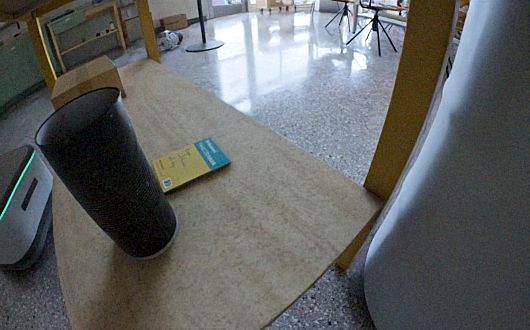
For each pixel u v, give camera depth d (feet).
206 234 0.970
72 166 0.493
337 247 0.898
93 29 8.530
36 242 1.501
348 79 4.601
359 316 1.392
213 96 1.975
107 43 9.472
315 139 3.053
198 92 2.061
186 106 1.865
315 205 1.073
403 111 0.797
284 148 1.400
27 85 6.250
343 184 1.163
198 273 0.828
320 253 0.883
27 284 1.317
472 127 0.565
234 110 1.767
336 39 7.478
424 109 0.720
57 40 7.289
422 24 0.575
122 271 0.803
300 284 0.788
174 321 0.667
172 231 0.931
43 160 2.942
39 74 6.532
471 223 0.553
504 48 0.375
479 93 0.524
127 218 0.692
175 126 1.639
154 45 3.232
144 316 0.666
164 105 1.912
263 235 0.963
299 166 1.278
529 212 0.321
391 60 5.836
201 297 0.750
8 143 3.559
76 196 0.573
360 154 2.794
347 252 1.544
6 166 1.543
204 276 0.819
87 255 0.837
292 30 8.640
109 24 9.009
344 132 3.156
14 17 1.036
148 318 0.662
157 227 0.825
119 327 0.611
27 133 3.805
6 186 1.307
